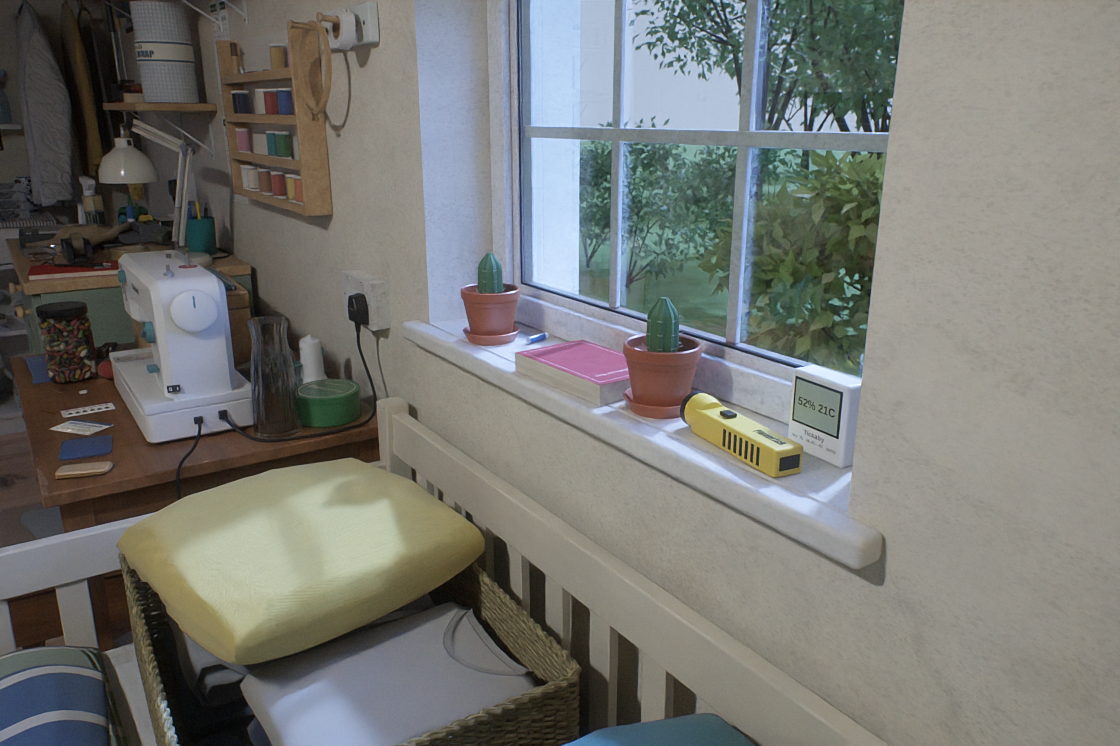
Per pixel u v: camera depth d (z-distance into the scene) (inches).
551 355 44.45
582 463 42.88
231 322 74.64
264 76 69.25
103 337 82.60
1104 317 21.60
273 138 72.78
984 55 23.04
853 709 30.57
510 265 55.76
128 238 100.03
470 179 54.76
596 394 39.94
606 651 40.16
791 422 34.74
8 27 139.10
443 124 52.85
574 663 37.91
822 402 33.05
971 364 24.70
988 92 23.09
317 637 38.86
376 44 55.45
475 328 50.32
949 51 23.81
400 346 60.39
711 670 33.50
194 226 92.03
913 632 27.88
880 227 26.45
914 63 24.71
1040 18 21.76
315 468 49.33
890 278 26.44
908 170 25.37
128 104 91.16
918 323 25.89
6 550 47.83
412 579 41.82
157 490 54.41
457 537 43.97
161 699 35.85
